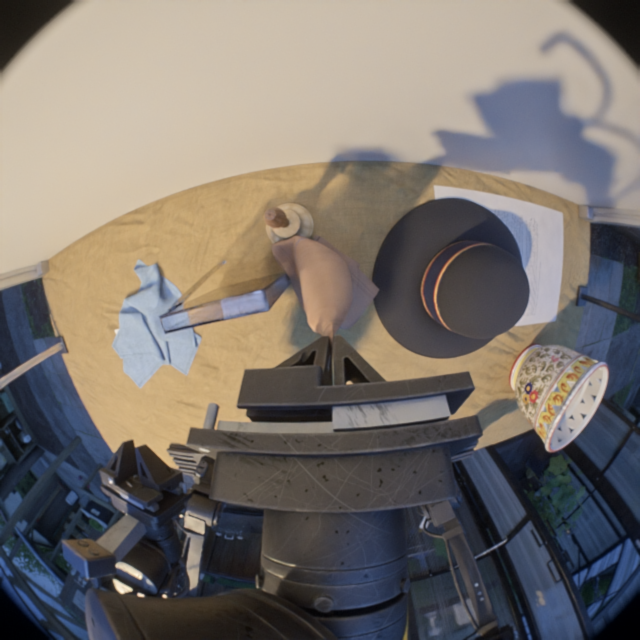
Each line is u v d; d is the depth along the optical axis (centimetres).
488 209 35.4
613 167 9.1
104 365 47.6
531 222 35.7
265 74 10.7
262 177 34.7
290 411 8.6
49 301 40.5
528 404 37.8
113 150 13.4
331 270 21.6
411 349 44.8
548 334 45.1
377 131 22.6
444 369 47.6
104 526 117.3
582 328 119.9
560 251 37.3
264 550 5.6
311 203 36.5
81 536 204.1
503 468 82.7
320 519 5.5
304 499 5.8
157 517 14.3
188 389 49.2
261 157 28.6
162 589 10.4
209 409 8.4
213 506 38.9
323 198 36.2
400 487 5.6
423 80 11.2
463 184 34.3
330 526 5.3
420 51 7.6
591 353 129.0
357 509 5.4
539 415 33.5
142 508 14.5
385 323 42.9
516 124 13.5
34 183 8.5
